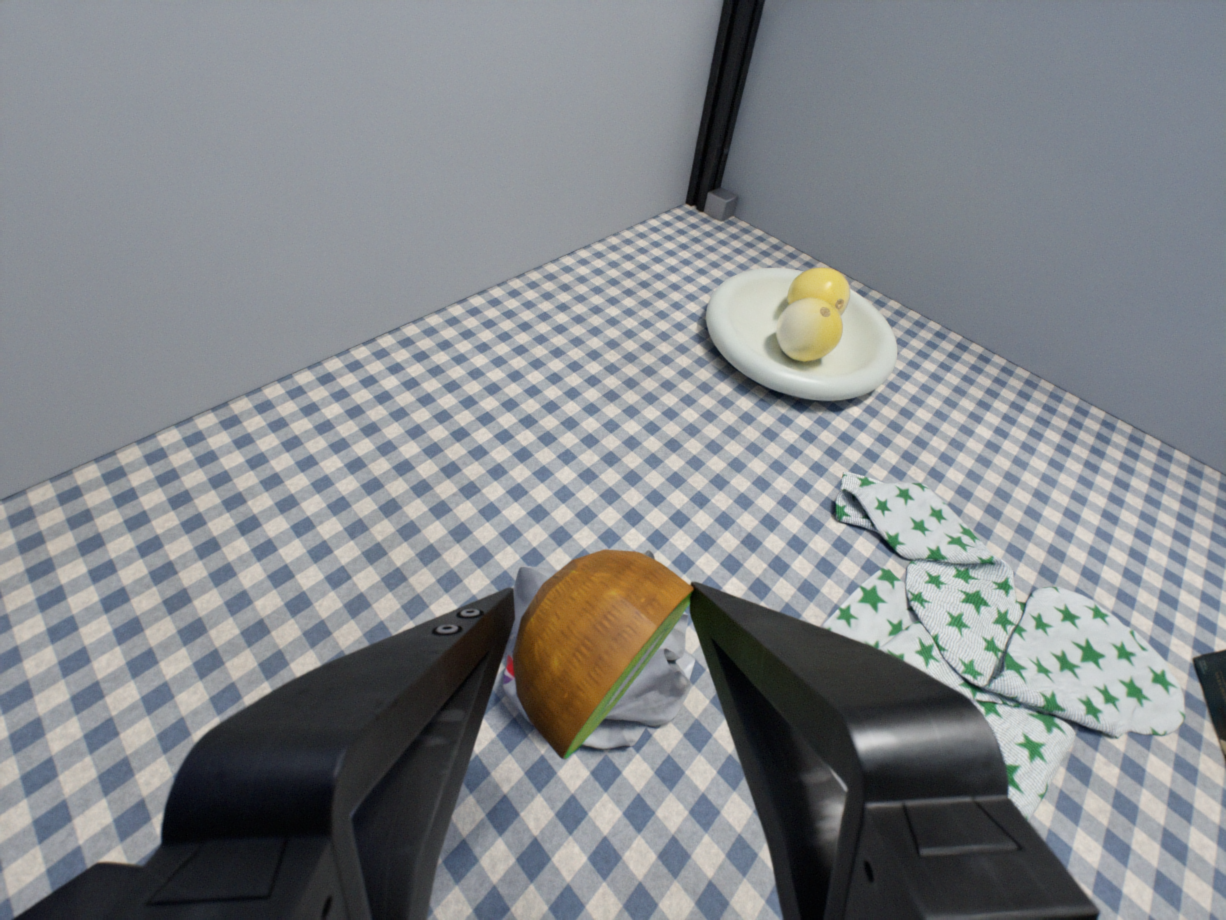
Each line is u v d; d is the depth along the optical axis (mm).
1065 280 587
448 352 575
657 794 332
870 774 62
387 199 494
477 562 420
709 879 307
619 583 123
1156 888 327
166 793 307
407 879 81
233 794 58
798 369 602
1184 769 374
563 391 555
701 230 812
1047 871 55
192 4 328
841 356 625
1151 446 595
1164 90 465
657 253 754
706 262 752
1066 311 602
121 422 442
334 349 549
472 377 554
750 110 742
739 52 678
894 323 701
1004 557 476
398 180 491
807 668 80
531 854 306
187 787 58
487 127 524
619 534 450
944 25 547
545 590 131
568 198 665
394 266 542
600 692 110
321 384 526
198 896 52
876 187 677
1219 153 461
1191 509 538
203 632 366
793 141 722
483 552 426
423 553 420
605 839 314
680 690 345
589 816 321
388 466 471
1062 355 627
